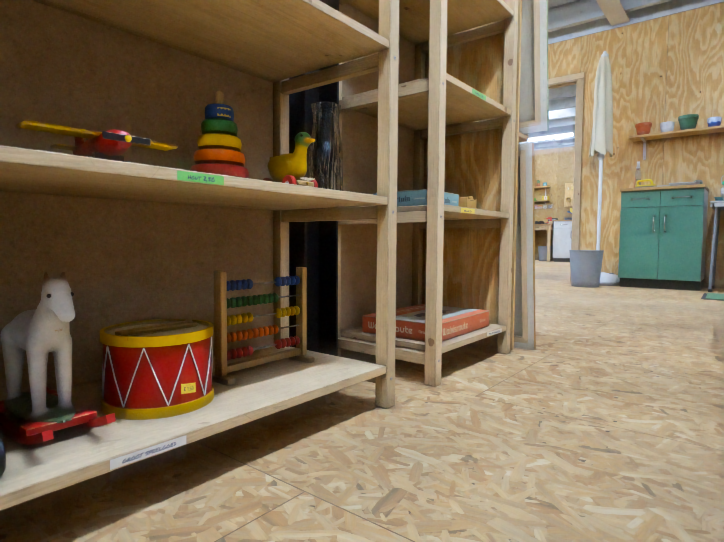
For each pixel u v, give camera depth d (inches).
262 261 50.75
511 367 58.14
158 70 41.10
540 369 57.32
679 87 170.62
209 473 31.10
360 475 30.98
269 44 40.94
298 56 43.54
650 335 79.15
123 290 39.51
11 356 28.40
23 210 33.84
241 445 35.39
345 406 43.94
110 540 24.08
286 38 39.70
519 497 28.44
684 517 26.48
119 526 25.27
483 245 67.95
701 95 166.79
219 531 24.90
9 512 26.49
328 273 57.01
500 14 61.96
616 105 183.16
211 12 35.28
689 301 126.68
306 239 52.21
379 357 43.55
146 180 26.28
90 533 24.65
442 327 53.46
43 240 34.88
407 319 55.69
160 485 29.53
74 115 36.15
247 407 32.02
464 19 63.42
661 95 174.06
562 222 387.94
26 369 34.36
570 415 42.06
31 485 21.73
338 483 29.93
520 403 45.11
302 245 52.23
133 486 29.38
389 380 43.43
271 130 51.01
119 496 28.22
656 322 92.33
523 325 68.01
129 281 39.86
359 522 25.79
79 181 26.96
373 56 42.91
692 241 154.48
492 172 66.73
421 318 56.50
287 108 51.23
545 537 24.59
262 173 50.29
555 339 75.28
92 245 37.50
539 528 25.36
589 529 25.31
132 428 28.31
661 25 173.26
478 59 67.38
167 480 30.15
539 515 26.57
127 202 39.48
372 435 37.40
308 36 39.28
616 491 29.21
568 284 176.49
